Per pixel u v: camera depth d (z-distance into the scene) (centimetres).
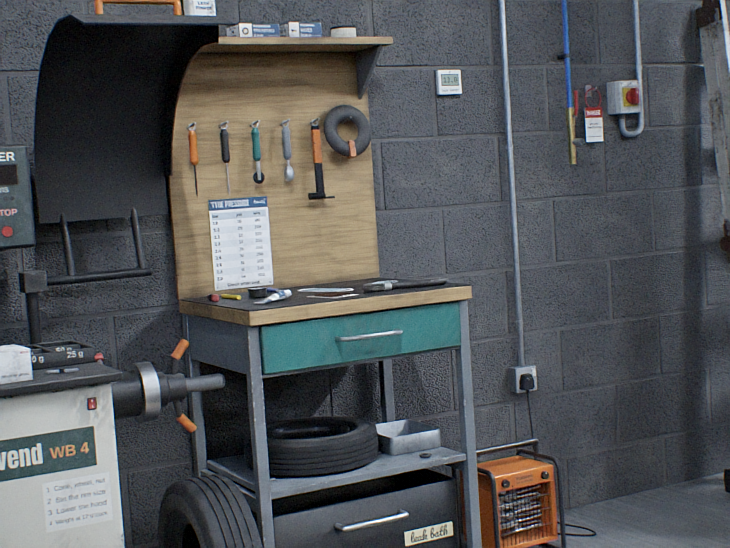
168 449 347.7
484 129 397.1
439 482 336.4
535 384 405.2
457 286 328.8
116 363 339.6
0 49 320.7
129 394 288.0
